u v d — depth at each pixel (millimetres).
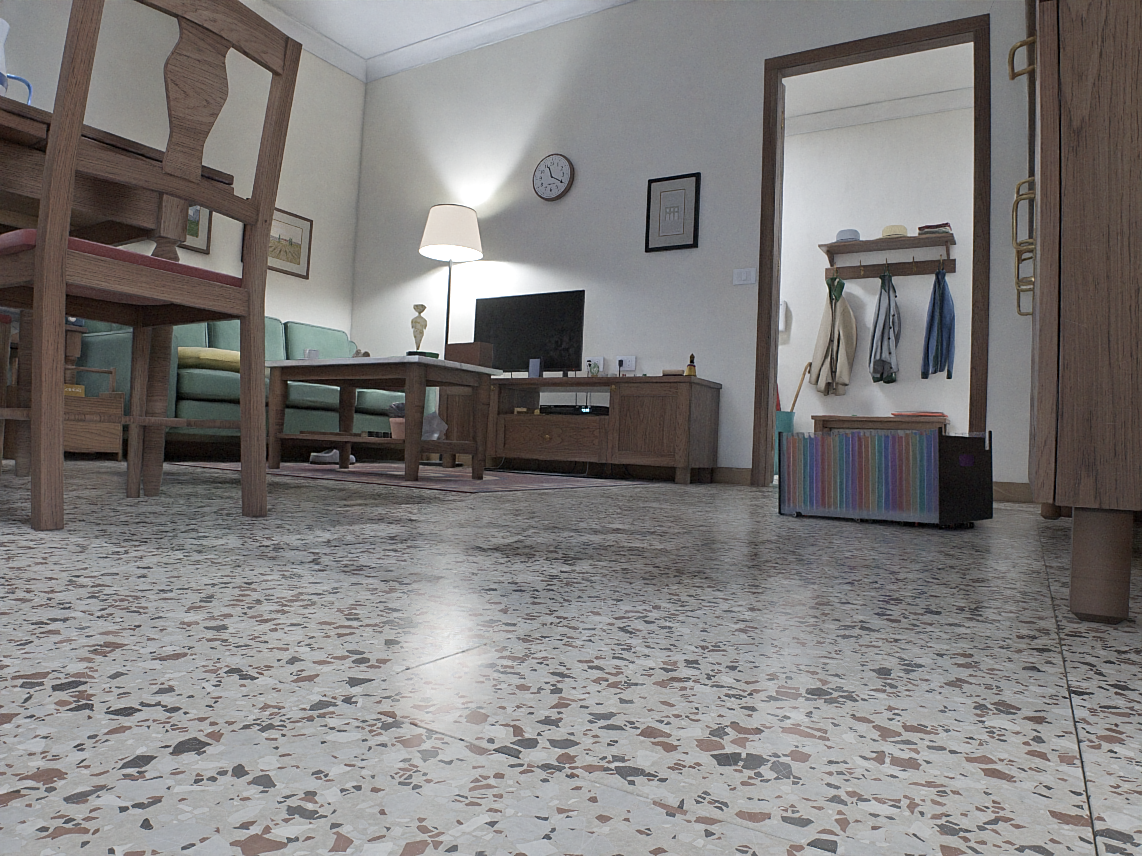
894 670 564
